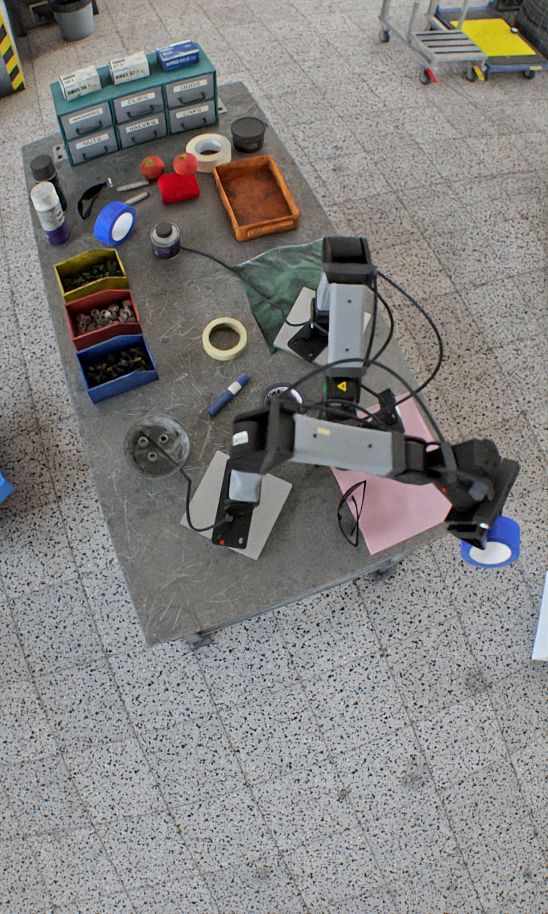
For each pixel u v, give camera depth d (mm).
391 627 2097
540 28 3111
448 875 1768
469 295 2542
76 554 2162
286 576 1319
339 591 2137
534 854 1783
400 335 2466
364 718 1991
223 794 1893
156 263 1571
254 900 1742
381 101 2971
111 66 1472
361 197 2707
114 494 1371
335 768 1930
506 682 2025
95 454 1400
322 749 1954
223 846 1821
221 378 1465
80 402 1441
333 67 3076
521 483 2272
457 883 1755
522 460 2302
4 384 2374
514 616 2106
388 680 2035
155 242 1508
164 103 1598
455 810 1863
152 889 1745
